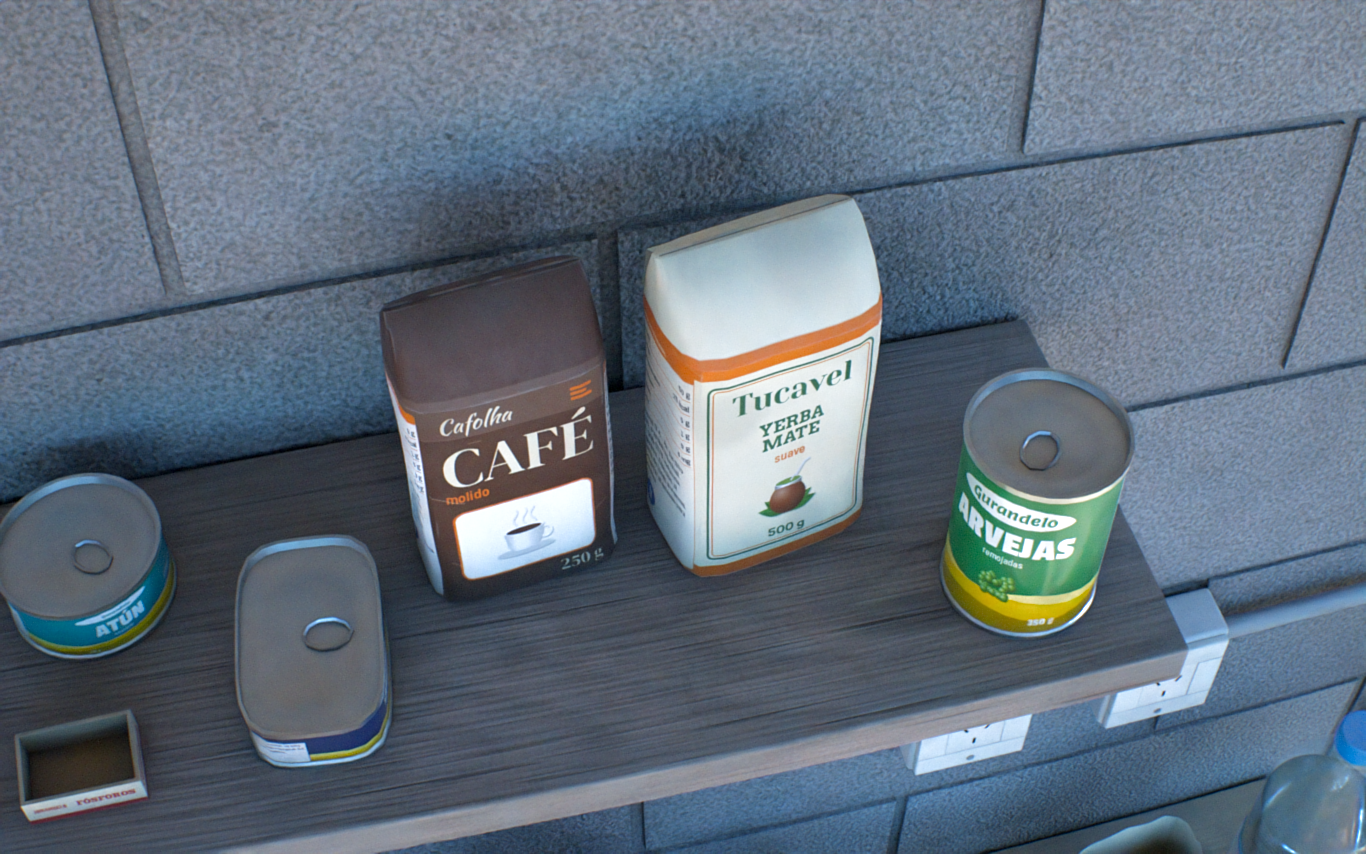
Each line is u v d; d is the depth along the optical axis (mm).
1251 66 838
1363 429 1095
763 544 813
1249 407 1045
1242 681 1305
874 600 809
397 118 747
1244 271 953
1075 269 919
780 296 719
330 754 746
